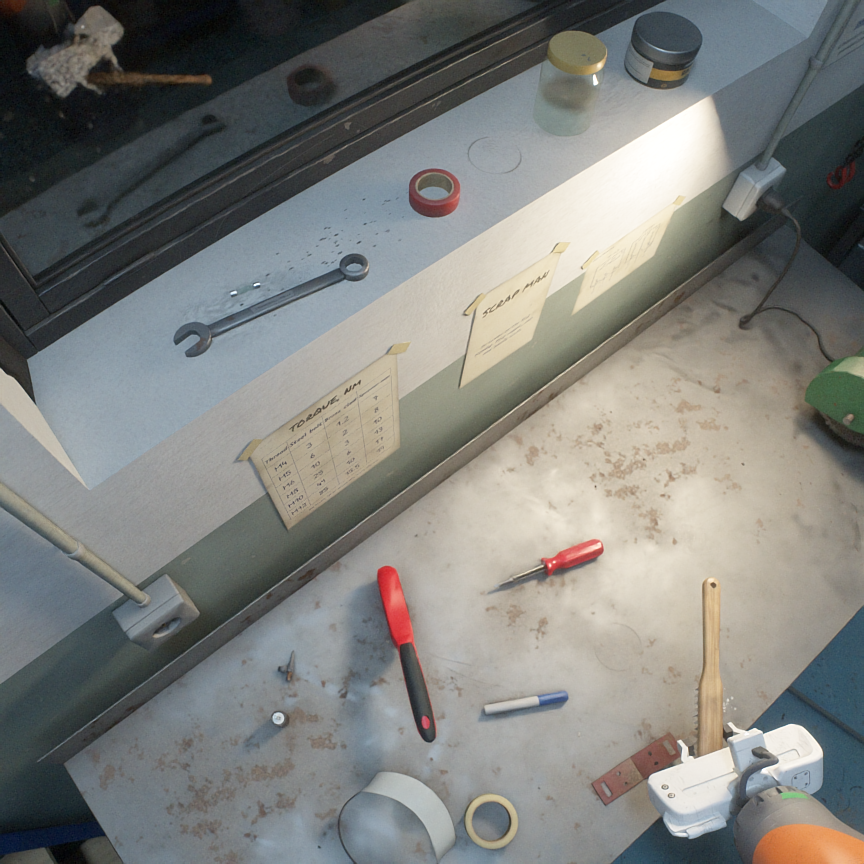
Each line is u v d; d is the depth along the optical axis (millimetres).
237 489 833
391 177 775
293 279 722
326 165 758
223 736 1095
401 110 770
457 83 793
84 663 922
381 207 758
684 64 800
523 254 846
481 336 954
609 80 839
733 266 1433
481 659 1138
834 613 1156
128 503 697
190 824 1045
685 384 1325
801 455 1268
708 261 1426
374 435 976
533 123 808
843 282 1420
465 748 1086
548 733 1092
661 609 1164
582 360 1243
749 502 1234
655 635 1148
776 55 865
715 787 749
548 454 1272
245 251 737
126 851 1029
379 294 714
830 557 1193
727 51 866
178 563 880
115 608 858
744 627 1150
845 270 2165
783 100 1002
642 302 1337
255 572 1086
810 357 1349
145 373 682
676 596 1172
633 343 1360
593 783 1061
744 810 687
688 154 931
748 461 1264
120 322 705
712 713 842
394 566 1197
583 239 927
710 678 860
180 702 1115
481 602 1173
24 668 816
